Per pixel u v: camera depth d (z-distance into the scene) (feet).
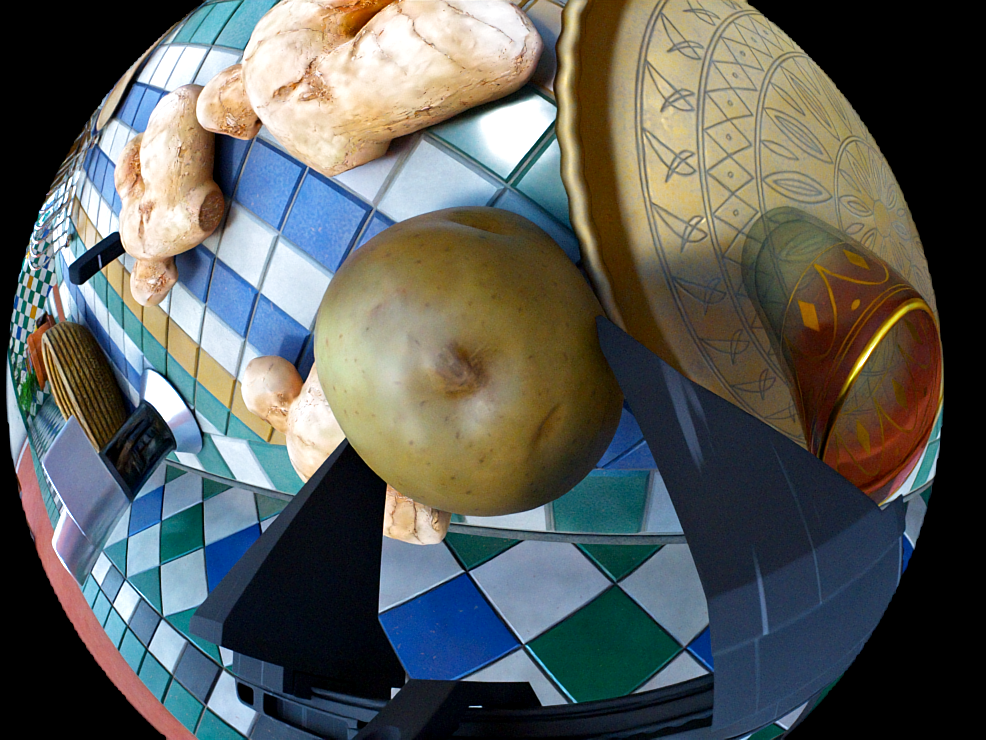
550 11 0.279
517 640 0.725
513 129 0.381
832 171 0.256
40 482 1.473
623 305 0.413
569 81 0.283
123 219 0.427
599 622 0.714
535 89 0.350
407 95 0.285
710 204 0.355
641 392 0.204
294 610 0.268
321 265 0.546
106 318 0.813
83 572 0.455
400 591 0.863
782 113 0.249
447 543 0.974
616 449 0.584
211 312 0.658
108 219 0.598
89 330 0.909
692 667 0.559
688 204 0.365
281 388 0.555
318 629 0.279
